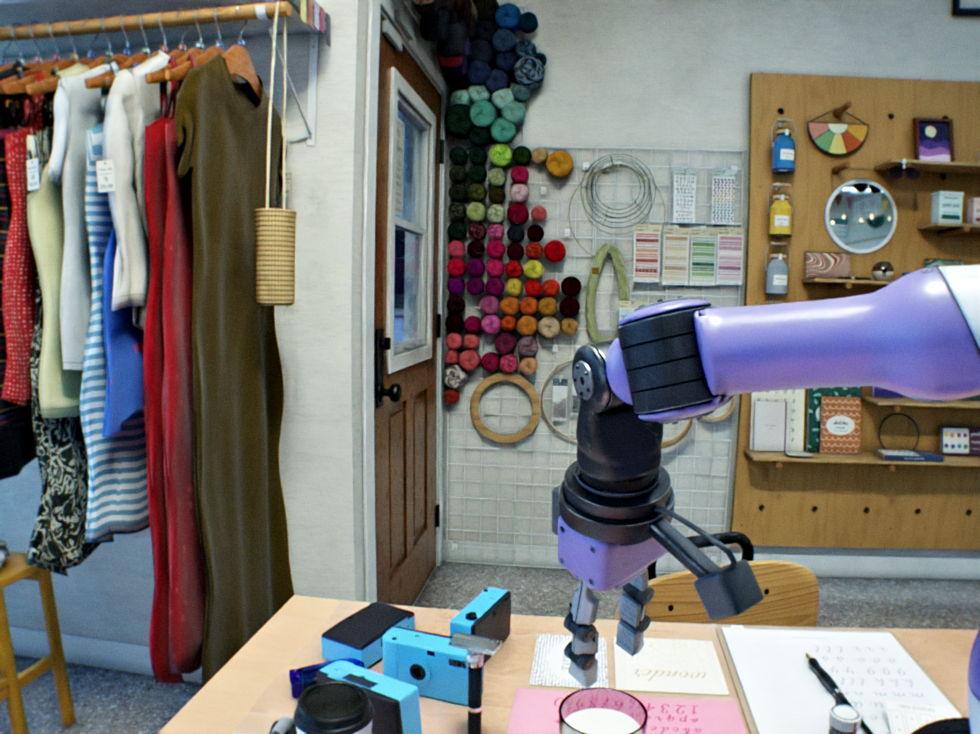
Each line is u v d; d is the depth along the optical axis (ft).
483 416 9.961
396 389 6.837
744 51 8.994
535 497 10.001
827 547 9.586
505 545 10.118
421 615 3.072
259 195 5.326
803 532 9.423
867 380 0.912
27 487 6.610
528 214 9.355
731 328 0.990
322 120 5.851
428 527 9.402
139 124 4.443
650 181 9.340
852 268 8.968
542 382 9.811
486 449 10.008
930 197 8.738
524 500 9.959
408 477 8.243
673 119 9.211
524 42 8.998
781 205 8.701
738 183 9.203
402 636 2.457
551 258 9.295
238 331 5.112
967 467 9.053
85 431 4.568
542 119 9.416
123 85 4.282
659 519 1.275
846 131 8.685
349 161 5.863
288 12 4.807
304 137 5.885
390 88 6.854
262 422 5.469
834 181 8.873
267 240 4.856
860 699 2.335
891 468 8.529
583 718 1.769
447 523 10.148
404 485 8.172
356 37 5.739
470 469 10.068
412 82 7.696
